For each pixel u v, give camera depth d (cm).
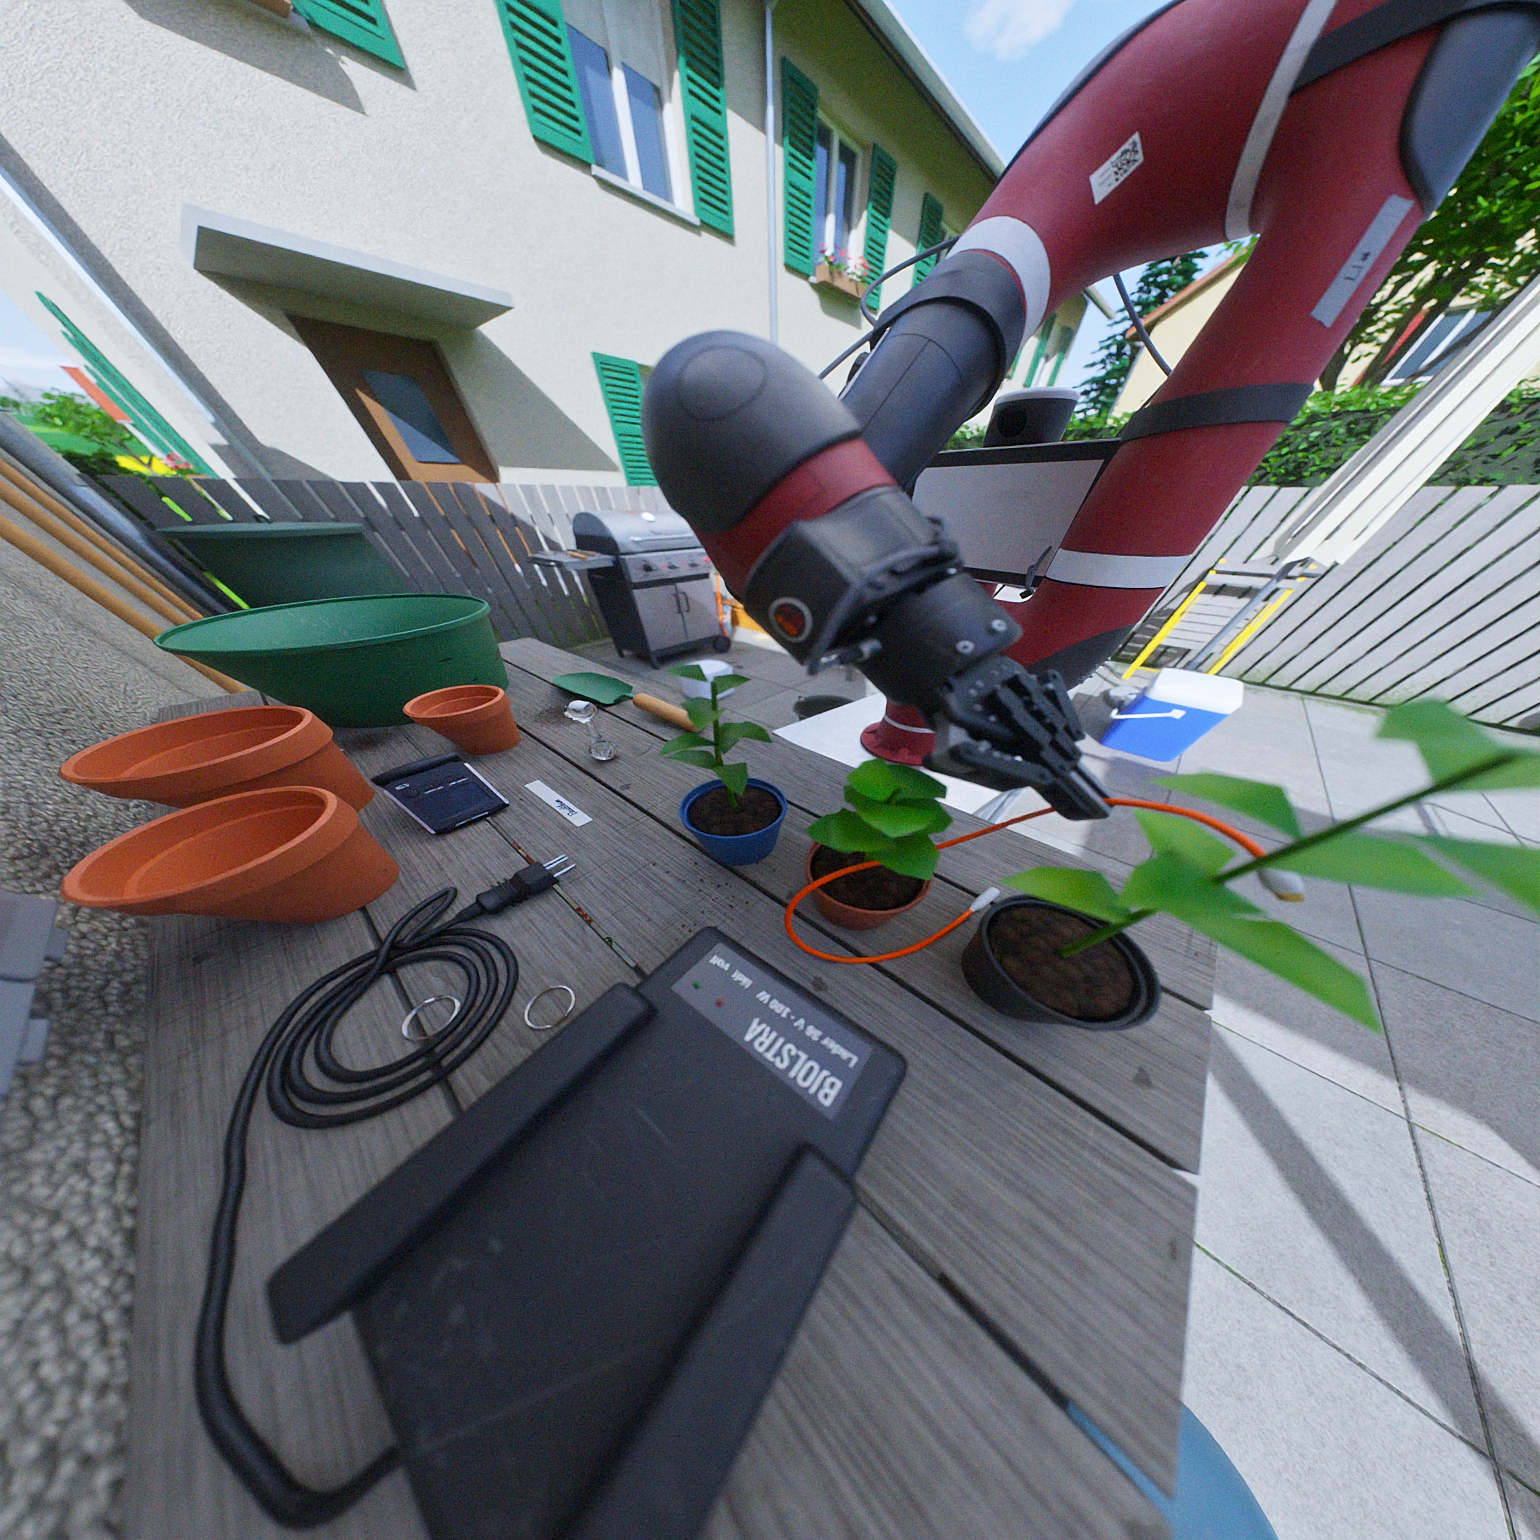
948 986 26.4
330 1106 21.1
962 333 25.6
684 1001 21.6
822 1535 12.4
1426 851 135.1
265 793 29.1
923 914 31.0
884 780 19.8
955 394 27.5
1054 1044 23.6
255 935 29.2
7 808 30.4
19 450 118.2
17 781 33.0
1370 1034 88.6
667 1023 20.7
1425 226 450.9
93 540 94.2
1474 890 11.0
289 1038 23.3
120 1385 15.1
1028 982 21.1
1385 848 12.1
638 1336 13.0
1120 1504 12.8
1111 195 24.1
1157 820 17.5
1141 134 22.3
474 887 32.9
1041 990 20.7
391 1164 19.3
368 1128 20.3
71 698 47.9
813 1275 12.7
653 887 33.0
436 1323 13.2
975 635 16.6
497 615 257.8
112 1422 14.4
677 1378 11.3
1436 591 189.6
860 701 98.7
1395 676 214.0
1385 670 214.7
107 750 31.7
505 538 238.0
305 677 45.8
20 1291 15.1
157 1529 12.5
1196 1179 69.6
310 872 26.4
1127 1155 19.7
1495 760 8.6
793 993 21.9
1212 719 157.7
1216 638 192.0
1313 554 154.4
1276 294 22.2
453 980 26.6
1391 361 599.9
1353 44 17.7
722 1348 11.6
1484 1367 54.7
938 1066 22.7
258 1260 16.8
